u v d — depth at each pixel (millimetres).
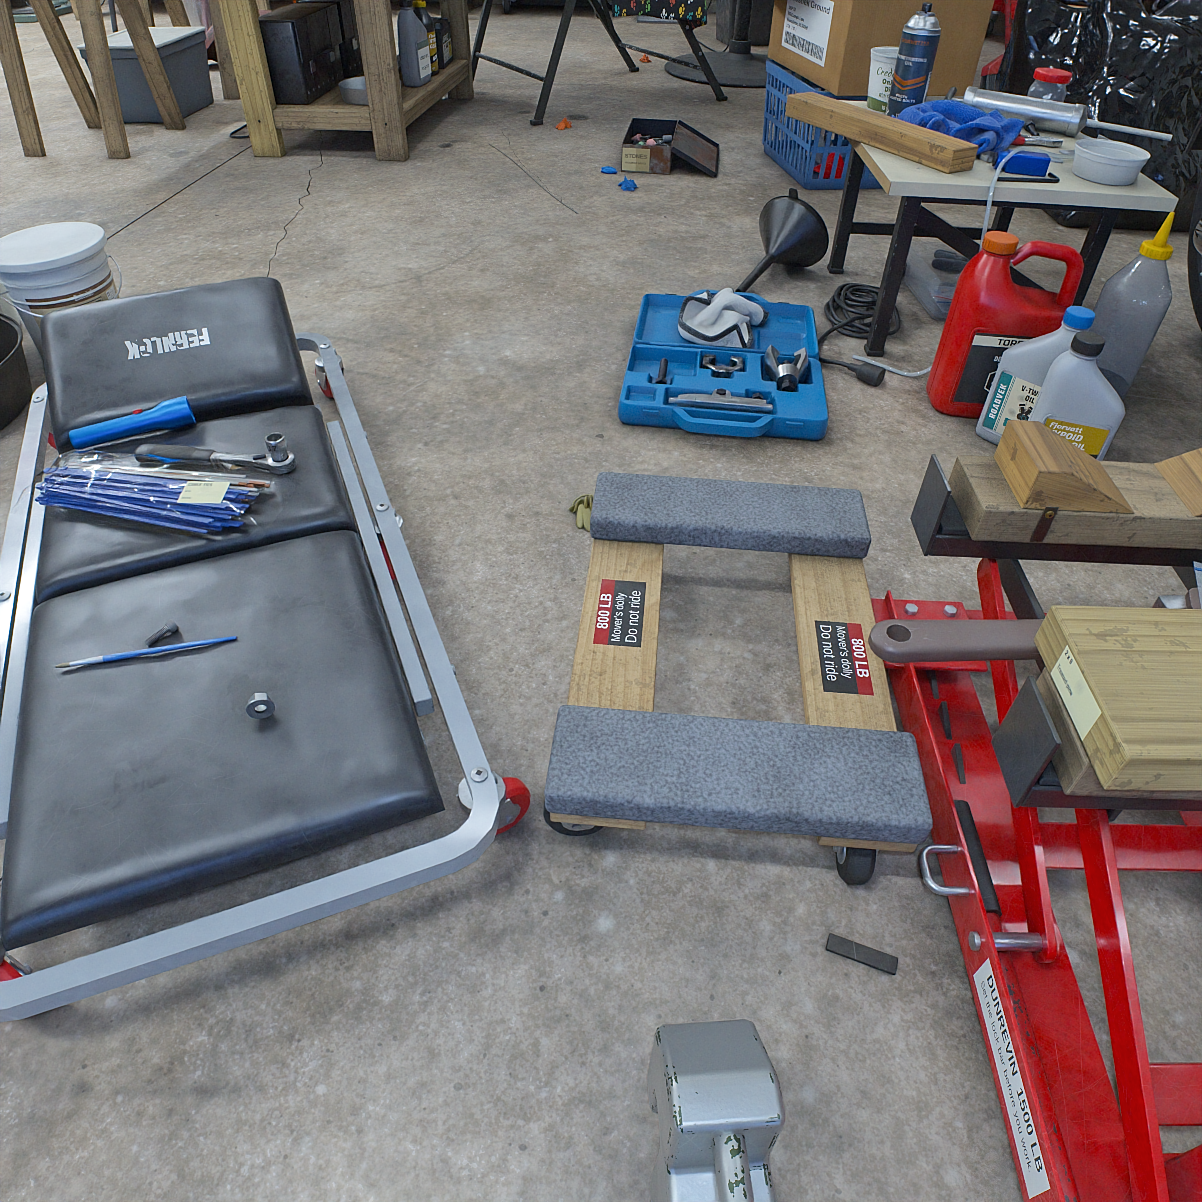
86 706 739
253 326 1160
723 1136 443
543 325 1594
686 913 744
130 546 906
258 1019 668
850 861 730
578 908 746
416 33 2426
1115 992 572
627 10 2543
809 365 1422
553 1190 586
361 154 2421
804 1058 654
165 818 659
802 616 886
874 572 1085
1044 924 654
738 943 724
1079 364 1096
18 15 4404
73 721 727
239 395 1121
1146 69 1878
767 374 1454
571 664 960
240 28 2169
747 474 1242
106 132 2371
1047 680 588
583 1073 645
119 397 1081
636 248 1891
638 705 794
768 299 1700
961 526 771
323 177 2258
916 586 1067
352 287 1716
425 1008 679
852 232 1754
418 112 2435
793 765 707
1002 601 772
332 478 1016
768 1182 475
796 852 789
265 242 1901
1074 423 1140
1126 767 496
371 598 864
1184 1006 682
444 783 840
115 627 812
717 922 738
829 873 774
